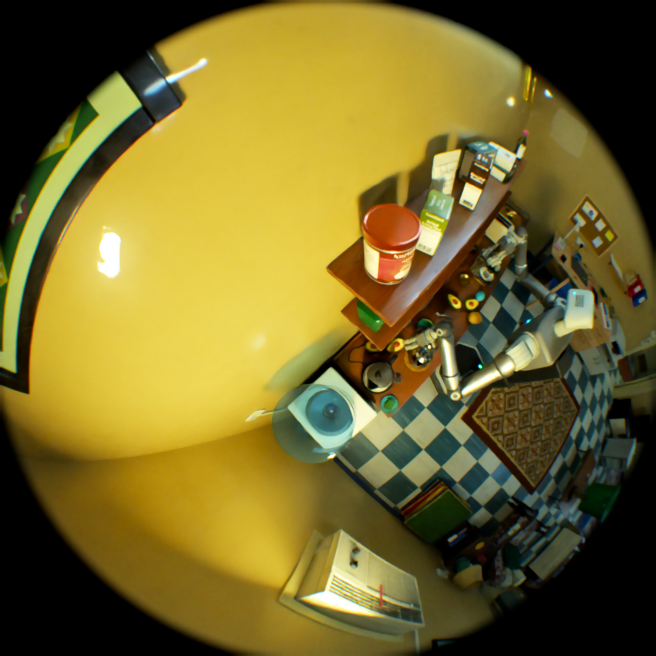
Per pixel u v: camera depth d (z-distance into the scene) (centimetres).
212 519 41.1
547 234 134.3
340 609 20.8
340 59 8.8
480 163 29.0
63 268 7.6
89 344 14.8
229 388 54.6
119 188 8.9
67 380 12.4
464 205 44.0
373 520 110.3
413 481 154.9
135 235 13.8
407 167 35.6
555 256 110.4
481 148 33.5
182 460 53.0
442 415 168.3
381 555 72.1
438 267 41.1
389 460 166.2
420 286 40.7
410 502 144.5
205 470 58.4
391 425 175.6
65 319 10.1
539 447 125.9
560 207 92.5
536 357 54.5
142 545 14.4
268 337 50.9
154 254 17.2
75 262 8.8
